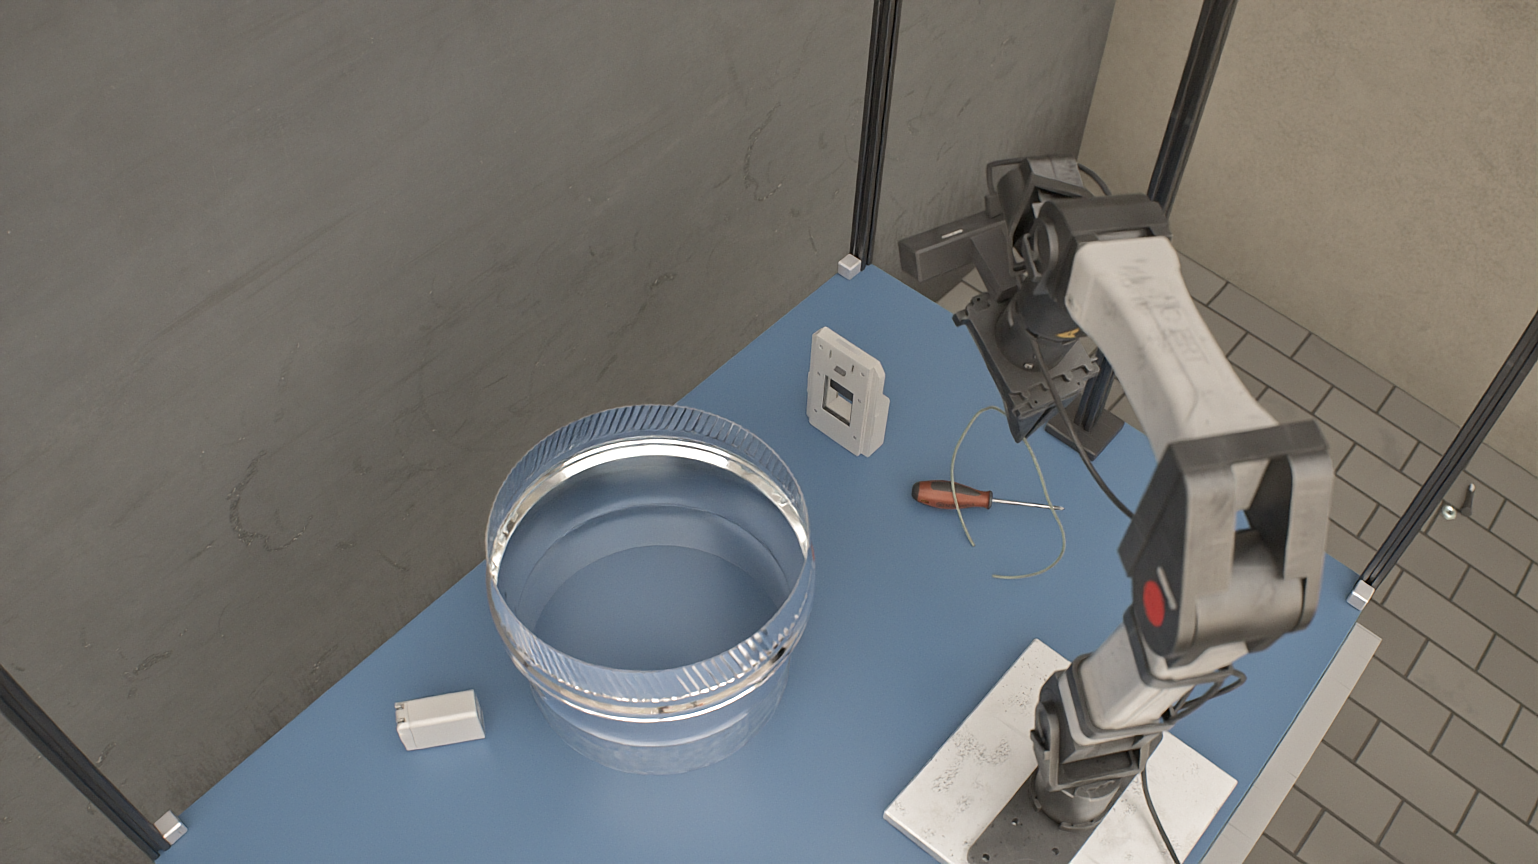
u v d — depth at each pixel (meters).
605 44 1.330
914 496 1.203
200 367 1.143
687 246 1.682
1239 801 1.033
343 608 1.536
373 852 0.983
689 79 1.478
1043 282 0.832
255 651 1.442
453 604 1.131
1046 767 0.936
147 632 1.276
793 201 1.827
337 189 1.157
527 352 1.541
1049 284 0.828
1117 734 0.868
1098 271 0.763
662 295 1.703
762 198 1.757
